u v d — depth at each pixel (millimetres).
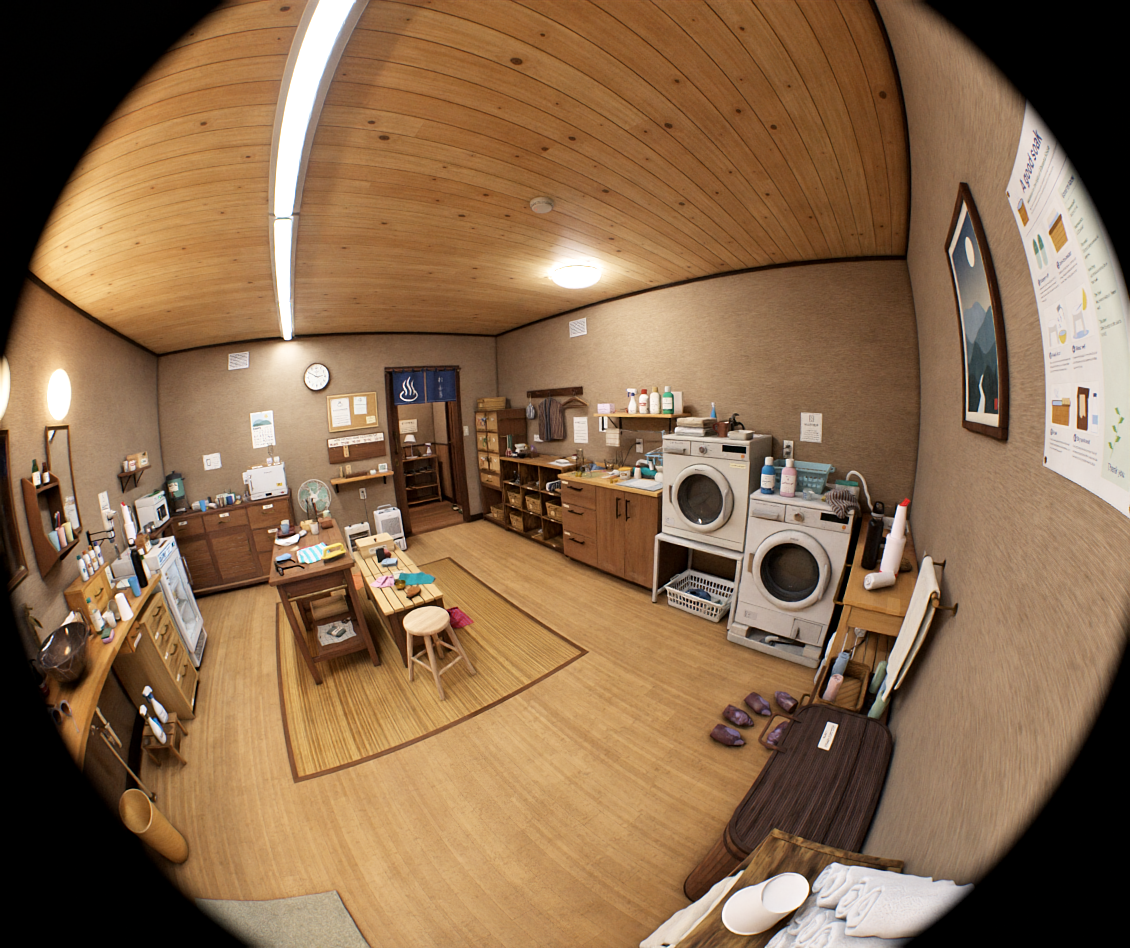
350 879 447
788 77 441
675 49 448
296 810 661
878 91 320
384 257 1702
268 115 383
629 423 3177
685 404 2730
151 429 1670
